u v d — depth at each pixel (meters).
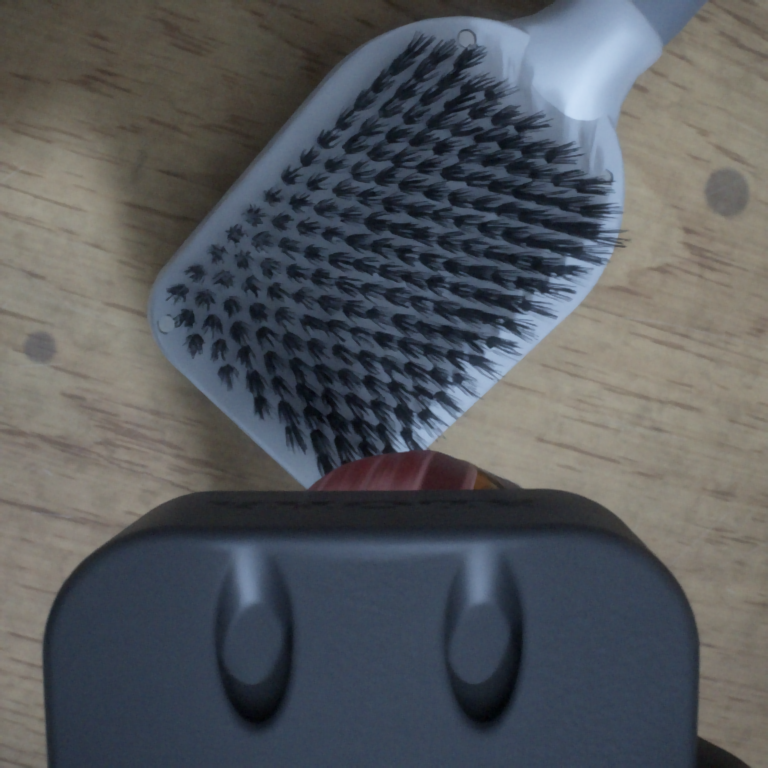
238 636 0.119
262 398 0.394
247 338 0.395
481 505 0.128
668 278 0.450
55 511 0.423
